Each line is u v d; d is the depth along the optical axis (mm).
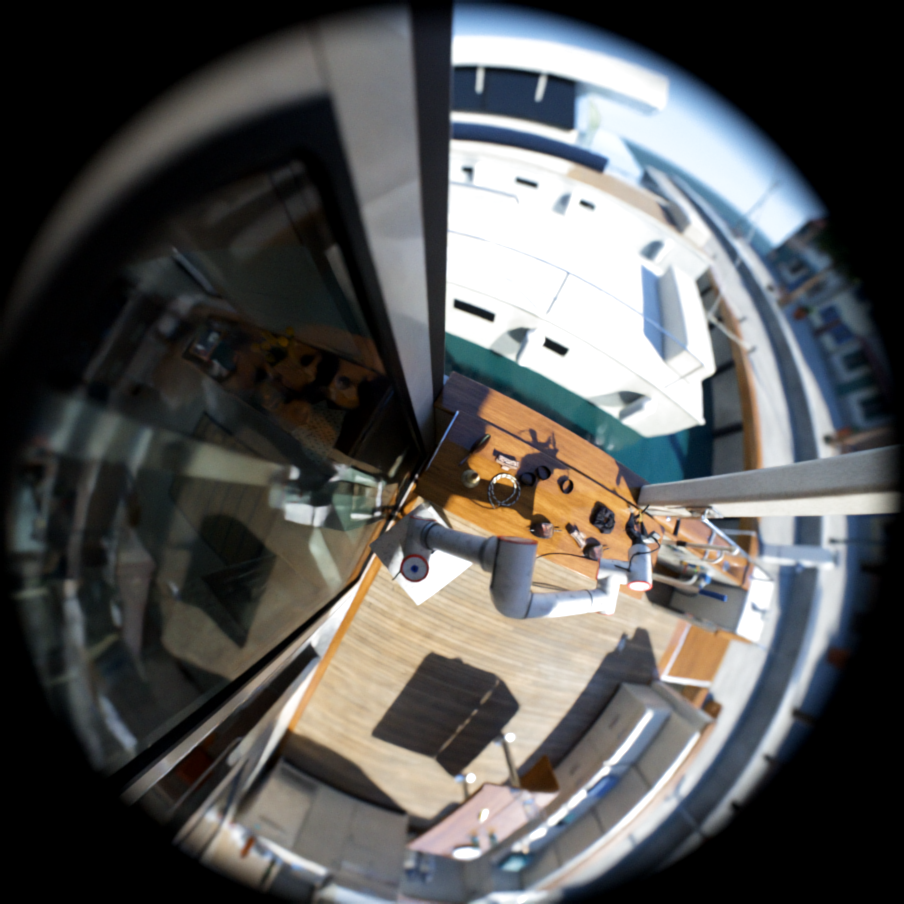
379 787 1130
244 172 196
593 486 949
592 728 1225
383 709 1408
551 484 954
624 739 884
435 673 1499
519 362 2633
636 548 559
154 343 1900
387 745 1301
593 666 1450
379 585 1664
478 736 1327
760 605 752
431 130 145
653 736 829
